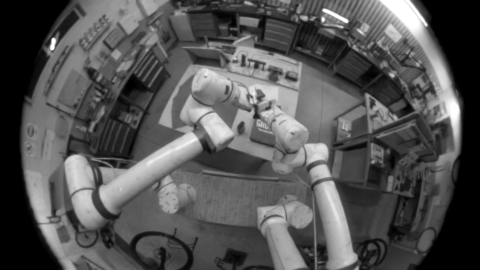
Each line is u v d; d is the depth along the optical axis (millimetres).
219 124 442
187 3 1799
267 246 1565
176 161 357
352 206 1636
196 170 1521
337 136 1780
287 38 1858
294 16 1409
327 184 376
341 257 194
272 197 948
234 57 1215
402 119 572
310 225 1619
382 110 1096
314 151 478
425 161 614
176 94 1197
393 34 683
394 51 974
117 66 1371
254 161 1884
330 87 2180
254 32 2339
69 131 791
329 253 236
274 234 490
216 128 432
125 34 1166
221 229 1652
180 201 715
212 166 1879
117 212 234
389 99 1710
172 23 1964
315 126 1992
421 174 878
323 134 1958
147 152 1936
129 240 1505
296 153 462
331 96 2130
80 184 179
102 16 511
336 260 197
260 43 2245
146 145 1965
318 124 1999
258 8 1561
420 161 733
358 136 1267
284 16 1490
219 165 1879
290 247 375
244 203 942
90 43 603
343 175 1536
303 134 403
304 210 661
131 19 1032
